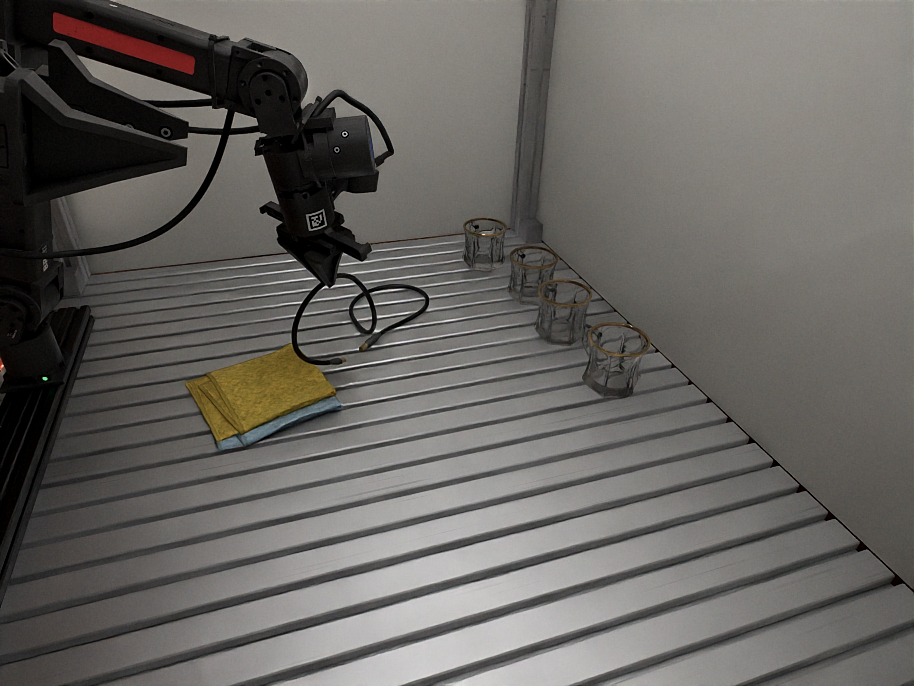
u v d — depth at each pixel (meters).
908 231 0.527
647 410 0.791
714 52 0.710
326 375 0.838
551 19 1.047
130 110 0.374
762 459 0.719
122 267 1.082
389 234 1.210
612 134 0.937
